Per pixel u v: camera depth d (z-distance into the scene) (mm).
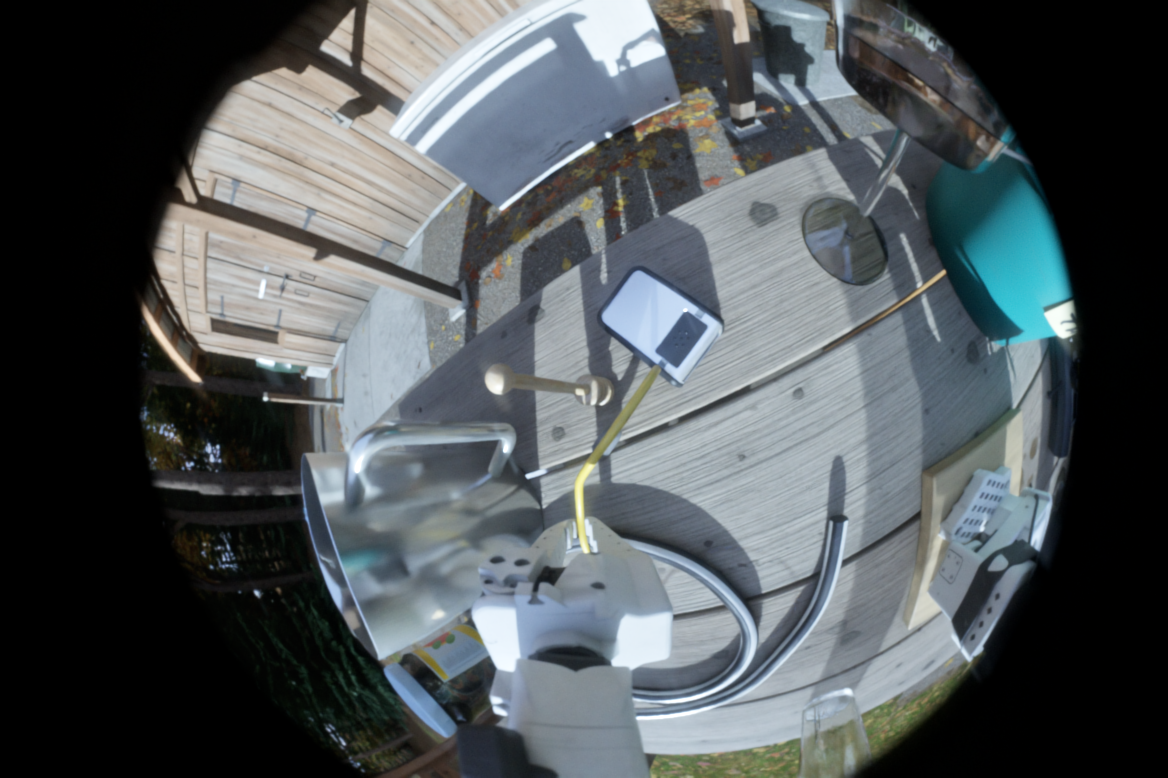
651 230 203
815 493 139
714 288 180
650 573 84
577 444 208
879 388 128
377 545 86
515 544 173
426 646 140
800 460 146
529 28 497
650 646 64
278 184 653
